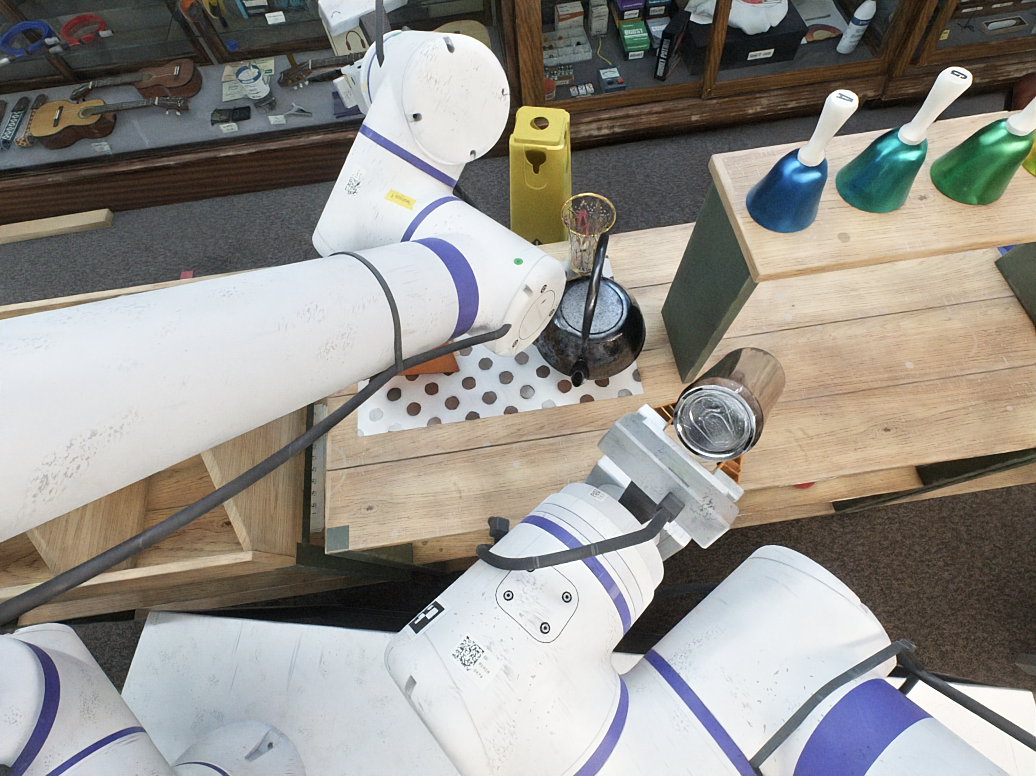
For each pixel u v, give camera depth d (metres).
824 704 0.272
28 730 0.455
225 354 0.244
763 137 2.157
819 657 0.294
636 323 0.756
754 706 0.288
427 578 1.505
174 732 0.712
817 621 0.305
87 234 2.127
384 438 0.809
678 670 0.312
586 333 0.661
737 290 0.577
